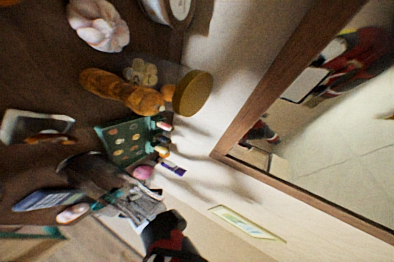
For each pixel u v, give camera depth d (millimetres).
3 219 209
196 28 252
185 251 228
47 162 206
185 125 471
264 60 234
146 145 413
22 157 175
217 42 251
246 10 203
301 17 182
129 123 291
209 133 437
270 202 538
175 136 555
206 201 946
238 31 225
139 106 146
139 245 990
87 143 242
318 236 534
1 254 379
